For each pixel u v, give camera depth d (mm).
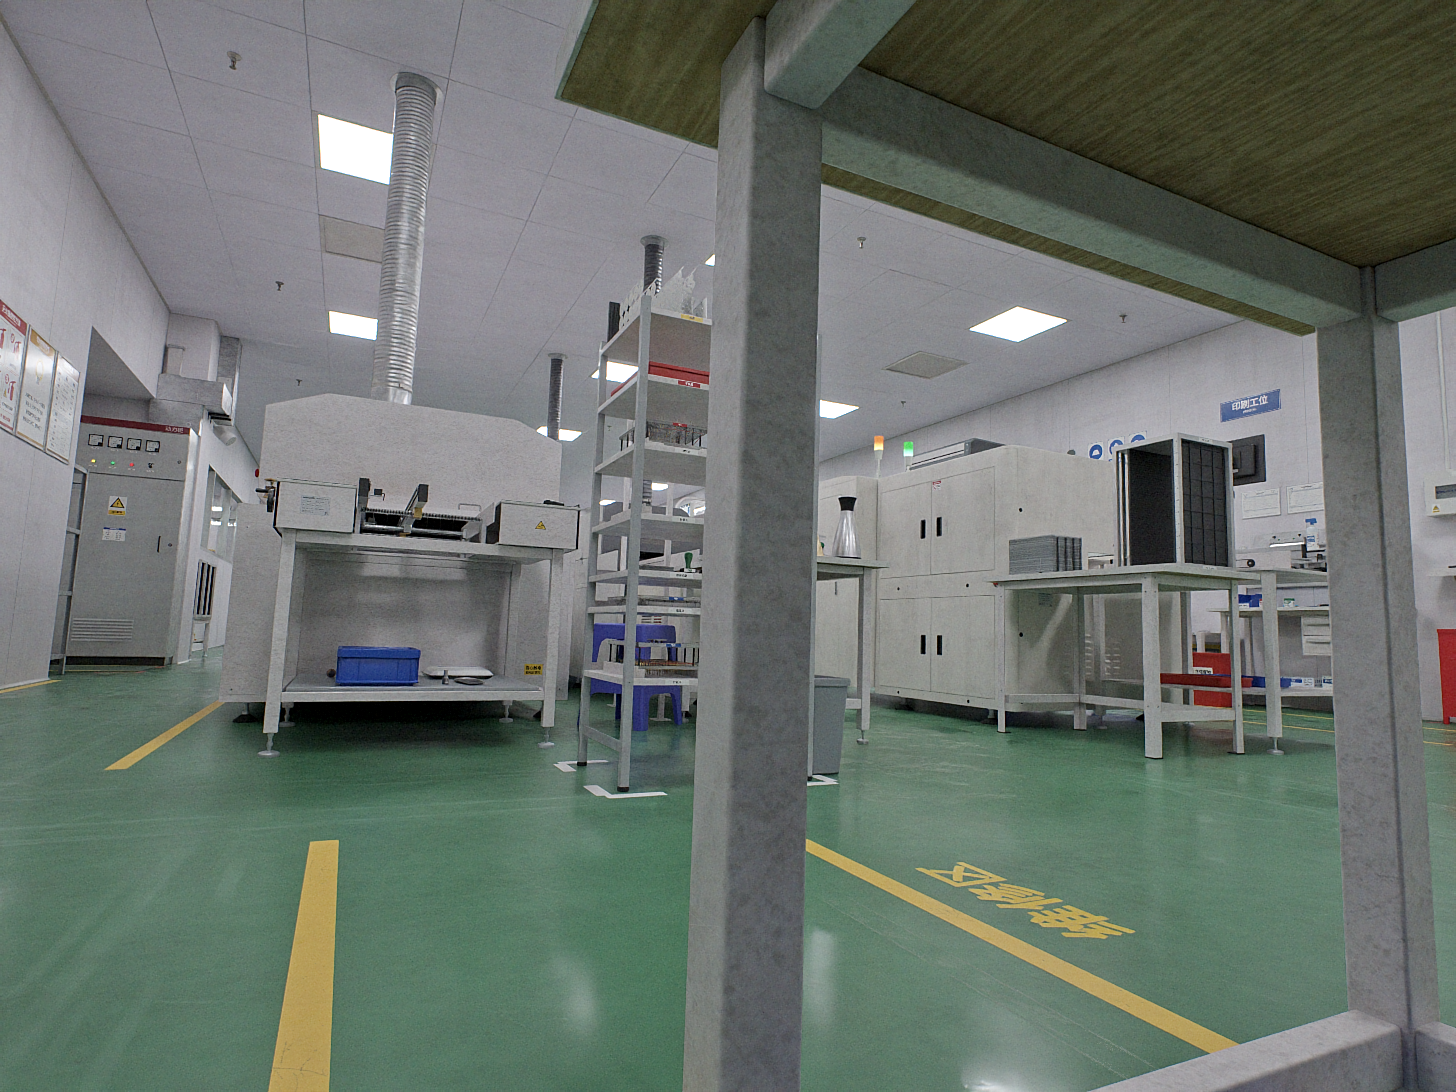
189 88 4247
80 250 5070
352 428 3782
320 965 1011
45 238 4524
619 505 5311
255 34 3838
